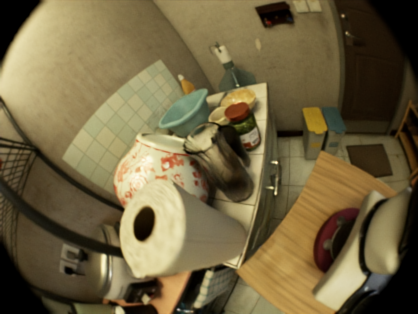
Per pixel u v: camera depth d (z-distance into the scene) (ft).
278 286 0.532
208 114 1.947
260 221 1.214
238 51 2.424
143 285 0.599
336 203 0.674
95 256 0.549
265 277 0.644
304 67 2.024
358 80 1.269
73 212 0.910
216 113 1.474
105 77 1.269
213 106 2.207
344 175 0.737
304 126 2.918
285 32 1.573
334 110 2.122
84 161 1.135
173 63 2.332
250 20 1.656
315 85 2.216
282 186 3.200
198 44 2.540
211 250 0.381
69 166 0.955
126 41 1.384
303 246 0.655
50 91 0.619
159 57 2.019
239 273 0.766
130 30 1.369
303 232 0.728
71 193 0.939
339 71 1.516
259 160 1.137
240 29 1.923
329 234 0.505
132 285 0.534
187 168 0.800
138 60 1.668
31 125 0.455
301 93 2.615
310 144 2.633
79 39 0.704
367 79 1.023
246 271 0.754
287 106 3.152
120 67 1.432
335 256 0.347
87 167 1.166
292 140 3.836
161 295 0.660
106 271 0.482
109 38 1.116
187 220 0.317
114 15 0.980
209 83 3.478
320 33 1.131
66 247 0.640
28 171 0.406
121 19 1.130
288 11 1.100
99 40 0.991
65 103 0.852
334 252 0.371
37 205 0.468
